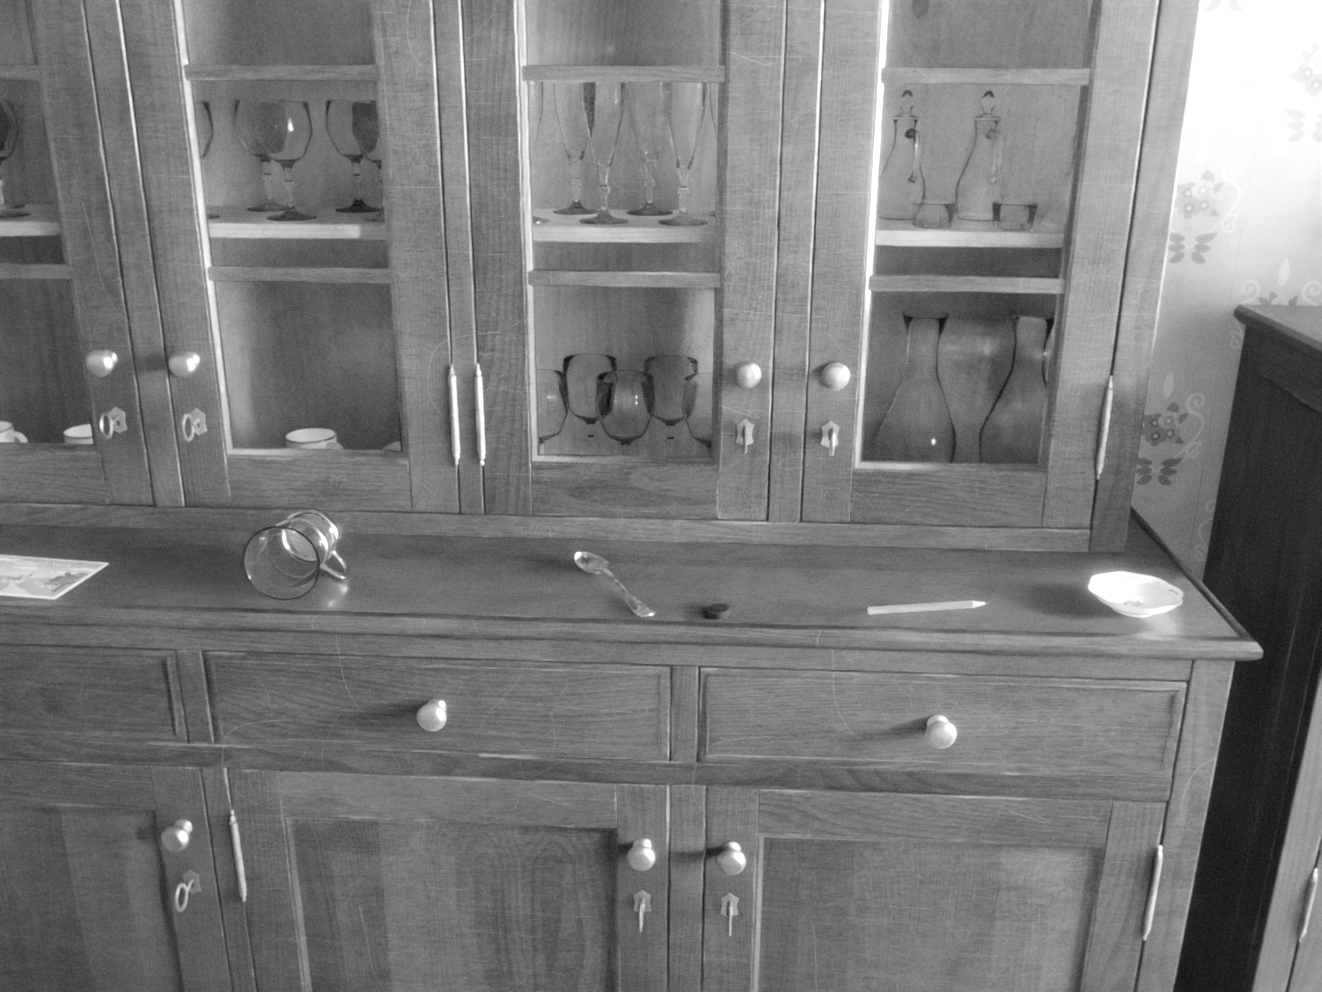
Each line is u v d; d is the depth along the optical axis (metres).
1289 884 1.509
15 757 1.413
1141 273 1.378
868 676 1.313
